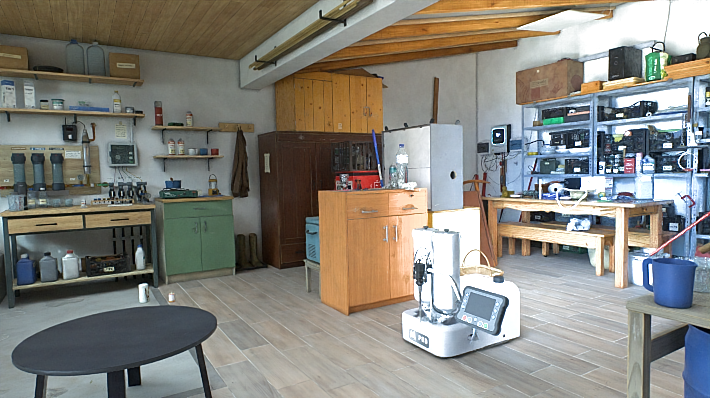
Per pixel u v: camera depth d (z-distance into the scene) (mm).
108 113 4475
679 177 4970
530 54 6507
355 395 2197
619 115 5118
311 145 5226
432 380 2335
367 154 4645
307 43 3769
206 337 1941
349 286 3404
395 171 4021
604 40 5592
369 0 2844
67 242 4516
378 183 4710
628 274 4169
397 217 3614
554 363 2504
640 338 1473
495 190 7186
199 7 3637
